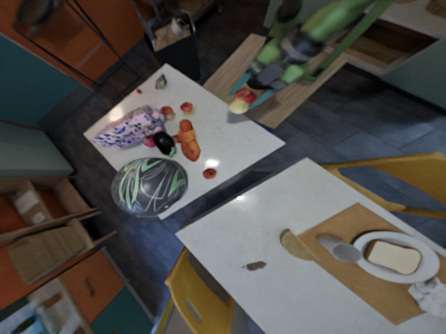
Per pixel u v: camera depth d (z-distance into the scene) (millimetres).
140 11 1371
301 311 460
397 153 988
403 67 856
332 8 160
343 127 1082
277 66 222
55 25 1156
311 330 449
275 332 473
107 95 1616
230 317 613
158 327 661
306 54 202
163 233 1386
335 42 1021
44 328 980
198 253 560
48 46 1238
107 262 1415
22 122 1622
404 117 995
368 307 419
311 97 1155
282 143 516
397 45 950
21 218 1269
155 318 1317
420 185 512
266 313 484
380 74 966
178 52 1052
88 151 1729
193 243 569
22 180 1301
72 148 1803
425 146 954
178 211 1365
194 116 615
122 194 369
